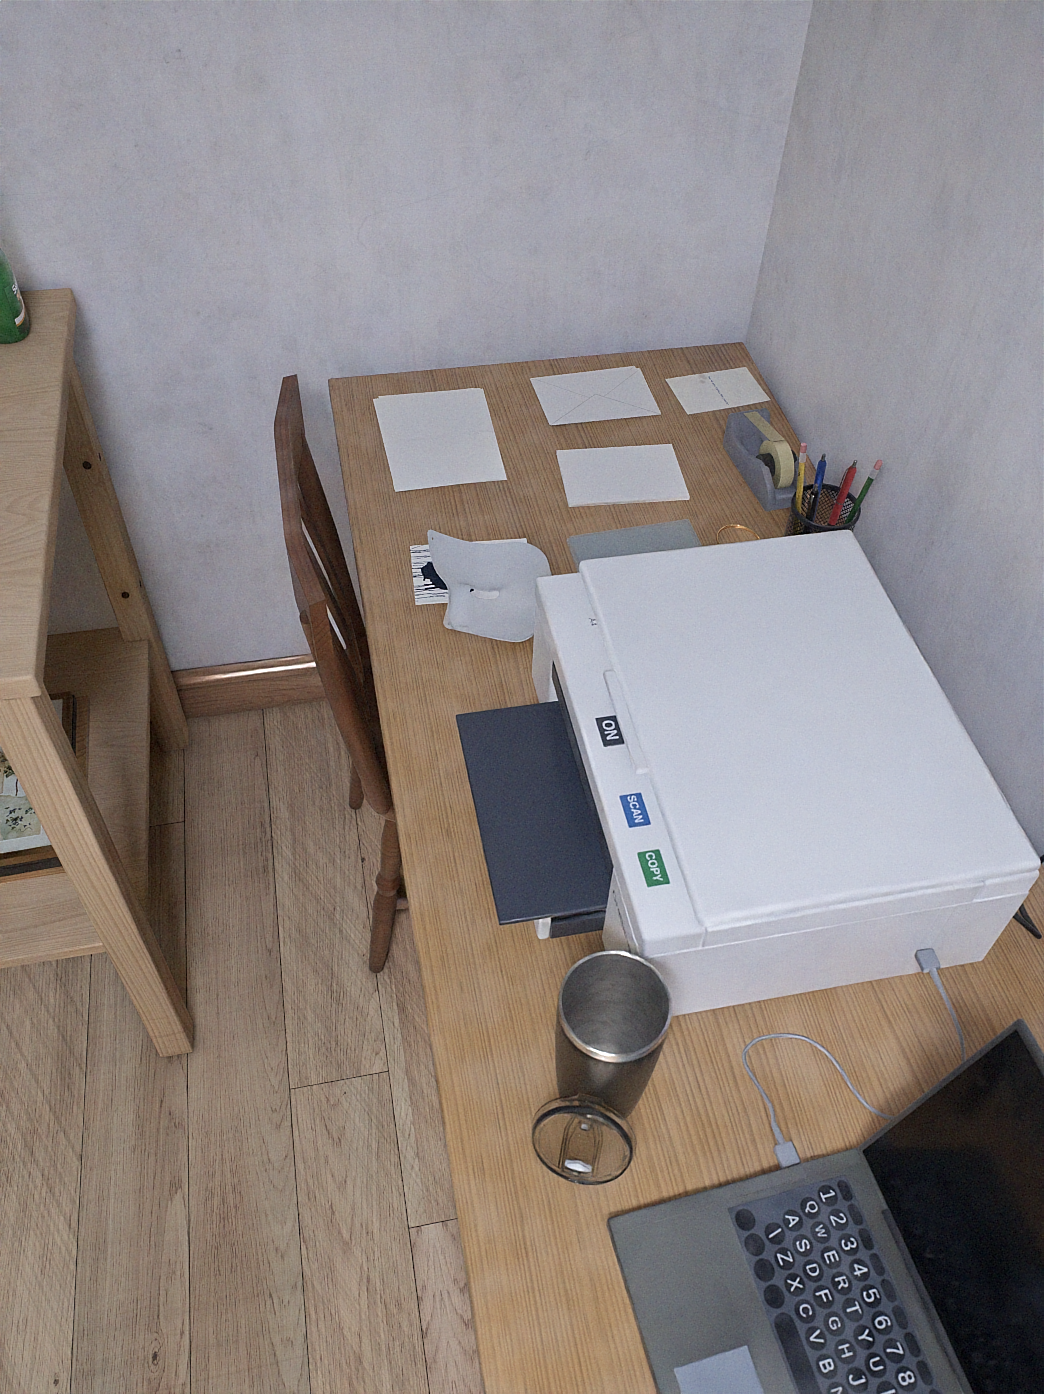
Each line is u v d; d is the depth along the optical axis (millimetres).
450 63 1426
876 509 1467
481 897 1122
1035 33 1048
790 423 1695
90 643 1918
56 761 1211
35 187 1439
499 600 1380
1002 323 1154
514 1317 883
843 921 964
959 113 1179
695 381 1699
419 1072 1766
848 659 1102
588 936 1098
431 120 1473
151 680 2002
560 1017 873
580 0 1401
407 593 1392
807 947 989
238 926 1920
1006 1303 813
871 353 1426
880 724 1051
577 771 1148
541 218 1602
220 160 1458
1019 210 1104
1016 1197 808
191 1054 1774
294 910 1942
